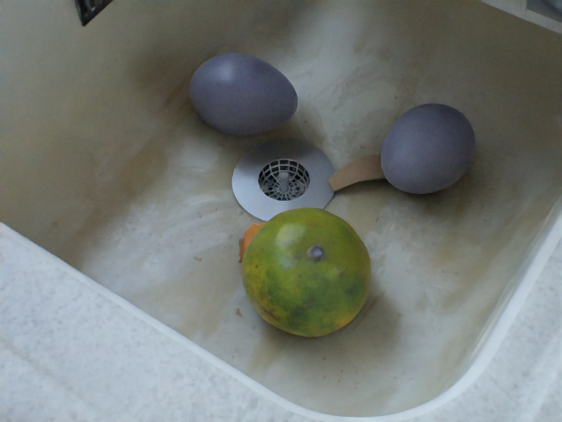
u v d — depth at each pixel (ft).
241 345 1.766
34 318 1.260
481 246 1.885
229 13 2.282
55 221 1.943
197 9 2.207
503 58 2.111
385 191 1.986
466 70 2.156
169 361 1.217
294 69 2.206
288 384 1.715
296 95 2.017
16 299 1.279
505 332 1.236
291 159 2.044
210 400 1.183
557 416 1.136
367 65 2.203
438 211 1.946
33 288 1.289
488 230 1.909
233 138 2.086
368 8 2.244
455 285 1.831
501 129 2.075
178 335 1.252
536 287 1.274
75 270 1.321
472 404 1.172
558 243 1.317
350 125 2.100
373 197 1.978
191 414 1.172
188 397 1.186
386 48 2.225
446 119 1.851
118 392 1.192
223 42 2.250
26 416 1.152
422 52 2.197
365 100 2.141
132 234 1.930
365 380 1.717
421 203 1.961
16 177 1.886
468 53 2.150
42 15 1.763
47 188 1.954
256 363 1.742
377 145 2.064
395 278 1.850
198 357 1.222
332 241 1.668
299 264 1.636
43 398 1.165
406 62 2.201
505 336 1.231
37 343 1.237
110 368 1.213
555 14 1.543
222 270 1.873
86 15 1.872
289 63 2.218
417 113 1.871
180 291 1.842
